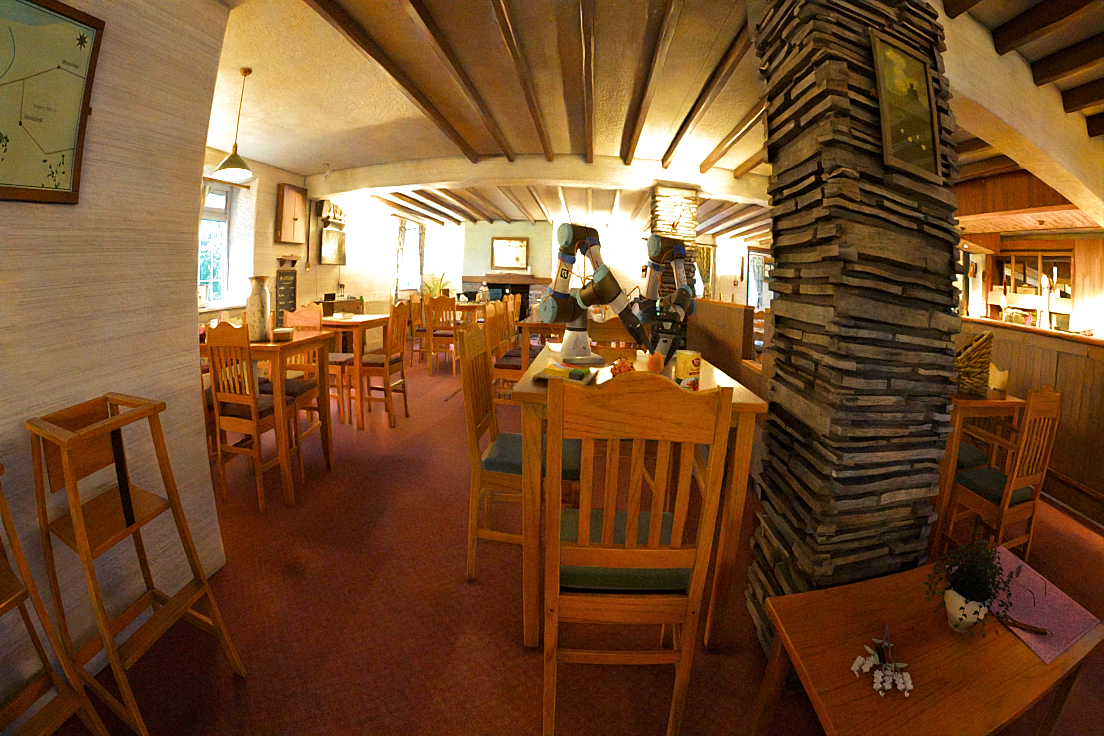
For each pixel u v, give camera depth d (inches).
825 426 41.37
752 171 182.20
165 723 25.62
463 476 110.68
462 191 274.11
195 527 50.88
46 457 19.73
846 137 35.84
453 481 107.23
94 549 20.41
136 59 30.15
